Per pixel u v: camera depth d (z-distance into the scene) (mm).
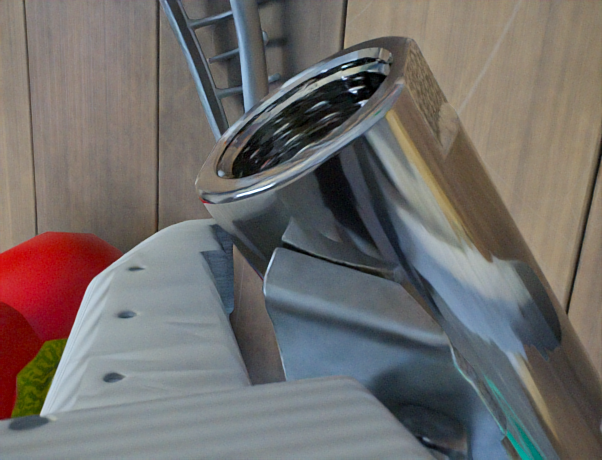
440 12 141
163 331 56
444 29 141
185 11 172
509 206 141
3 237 251
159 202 201
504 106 138
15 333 167
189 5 178
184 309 59
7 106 232
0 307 170
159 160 197
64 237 183
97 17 198
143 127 197
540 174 137
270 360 189
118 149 206
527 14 131
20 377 164
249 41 158
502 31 135
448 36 141
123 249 215
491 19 135
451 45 141
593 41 126
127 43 194
